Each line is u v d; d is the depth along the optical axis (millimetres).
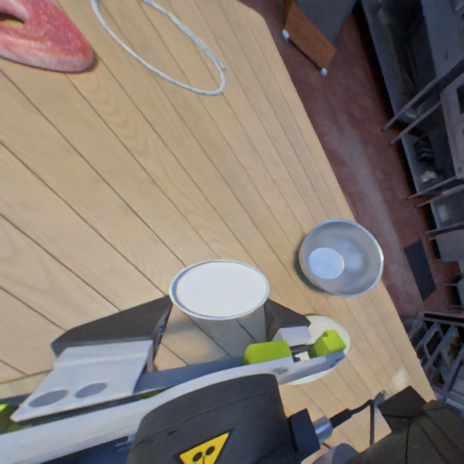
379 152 1934
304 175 347
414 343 1343
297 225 335
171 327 220
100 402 60
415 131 2477
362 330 450
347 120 1624
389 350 526
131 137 201
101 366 66
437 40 1332
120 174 195
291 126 330
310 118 1361
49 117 168
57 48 160
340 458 57
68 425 52
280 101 317
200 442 54
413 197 2226
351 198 1640
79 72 179
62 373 60
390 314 532
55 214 169
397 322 557
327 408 374
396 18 1831
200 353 238
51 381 57
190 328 232
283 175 319
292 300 326
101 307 186
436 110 2214
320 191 371
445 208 2407
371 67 1865
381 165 1955
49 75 168
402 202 2236
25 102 160
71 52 166
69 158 174
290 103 330
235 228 268
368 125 1818
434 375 1334
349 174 1629
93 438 60
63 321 171
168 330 218
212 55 250
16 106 157
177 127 227
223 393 67
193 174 236
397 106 1779
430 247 2768
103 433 60
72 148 176
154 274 211
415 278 2420
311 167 358
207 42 248
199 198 240
